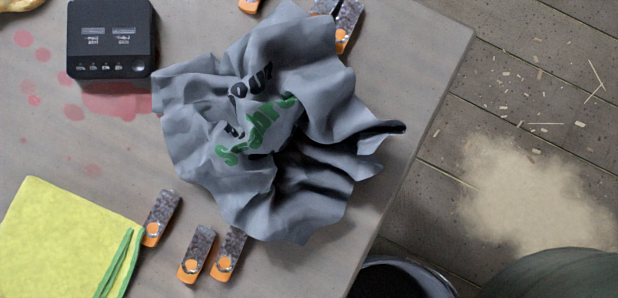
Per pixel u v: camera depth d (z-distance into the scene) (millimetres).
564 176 1379
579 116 1394
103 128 623
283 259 612
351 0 626
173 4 635
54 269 601
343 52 631
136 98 626
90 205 611
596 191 1380
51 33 632
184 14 634
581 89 1404
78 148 622
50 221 605
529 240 1365
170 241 614
